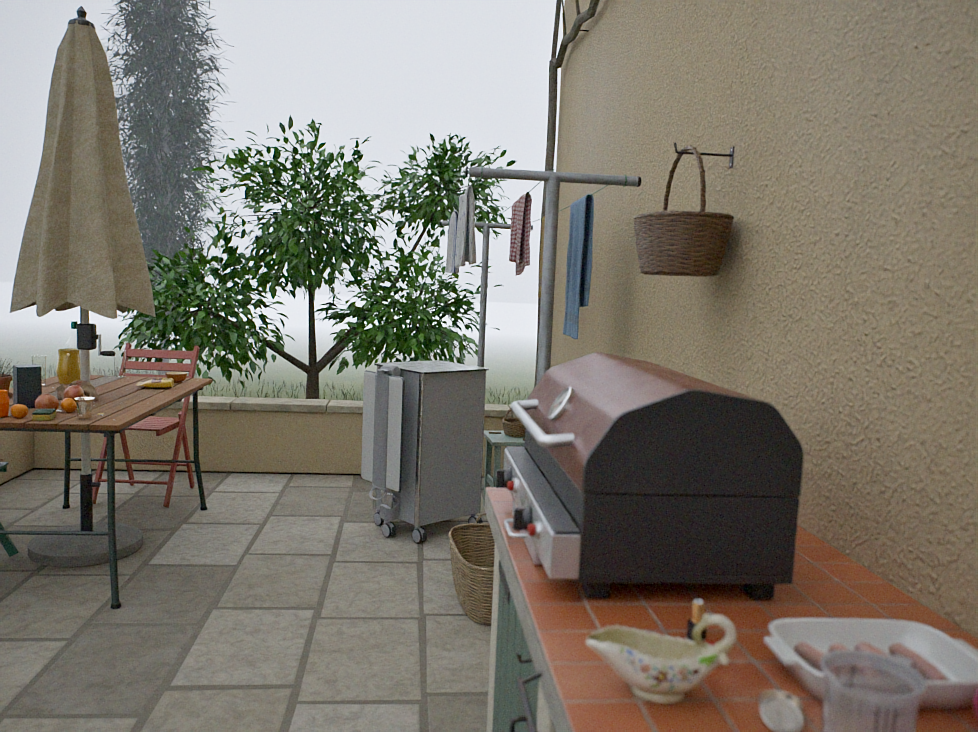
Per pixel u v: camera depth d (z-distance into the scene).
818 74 1.780
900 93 1.475
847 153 1.650
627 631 1.048
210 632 2.885
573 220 3.329
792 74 1.904
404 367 4.017
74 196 3.371
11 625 2.872
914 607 1.341
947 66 1.347
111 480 3.044
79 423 2.942
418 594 3.319
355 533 4.071
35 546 3.507
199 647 2.766
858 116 1.613
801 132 1.850
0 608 3.009
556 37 4.855
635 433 1.270
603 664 1.090
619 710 0.973
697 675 0.981
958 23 1.323
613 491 1.277
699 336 2.459
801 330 1.819
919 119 1.417
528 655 1.444
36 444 5.048
